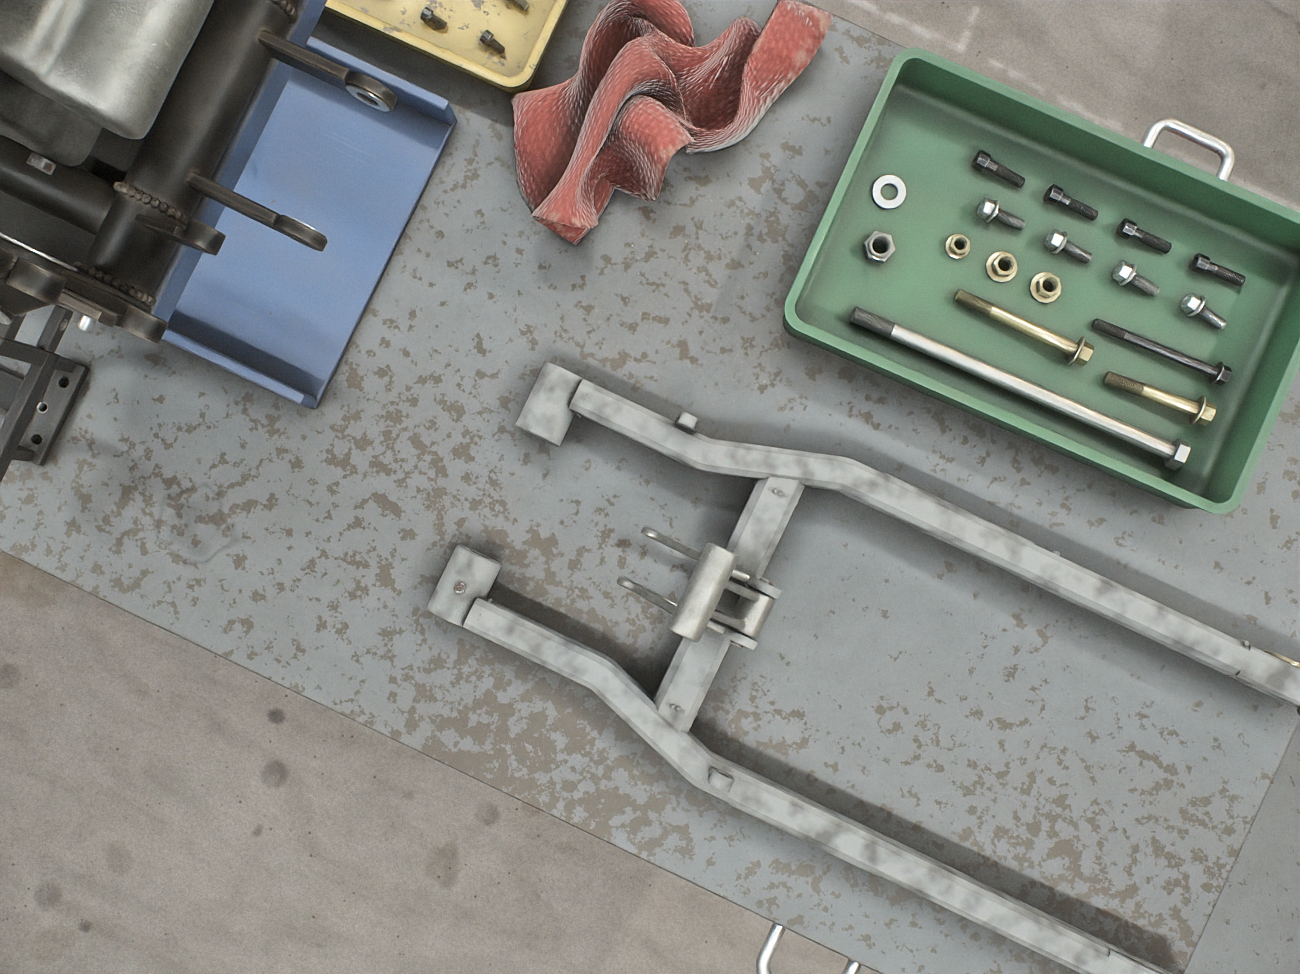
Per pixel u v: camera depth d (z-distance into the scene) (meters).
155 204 0.527
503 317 0.844
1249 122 1.405
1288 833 1.249
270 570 0.838
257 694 1.383
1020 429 0.794
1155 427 0.838
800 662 0.836
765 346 0.843
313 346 0.838
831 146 0.848
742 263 0.846
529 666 0.836
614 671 0.801
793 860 0.831
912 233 0.843
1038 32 1.409
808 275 0.796
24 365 0.844
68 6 0.398
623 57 0.806
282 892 1.375
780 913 0.830
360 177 0.842
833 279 0.842
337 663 0.836
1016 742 0.834
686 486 0.840
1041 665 0.835
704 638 0.801
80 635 1.385
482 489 0.840
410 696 0.835
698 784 0.796
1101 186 0.844
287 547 0.839
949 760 0.833
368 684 0.836
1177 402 0.824
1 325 0.710
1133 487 0.840
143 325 0.446
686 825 0.832
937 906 0.830
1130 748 0.833
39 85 0.403
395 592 0.838
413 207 0.843
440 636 0.837
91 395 0.843
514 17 0.849
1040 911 0.810
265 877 1.375
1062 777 0.833
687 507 0.840
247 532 0.839
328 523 0.839
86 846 1.377
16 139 0.475
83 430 0.842
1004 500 0.839
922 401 0.842
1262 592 0.837
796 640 0.836
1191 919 0.829
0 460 0.764
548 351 0.844
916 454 0.841
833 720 0.834
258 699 1.382
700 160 0.848
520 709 0.835
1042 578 0.796
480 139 0.849
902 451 0.841
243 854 1.376
